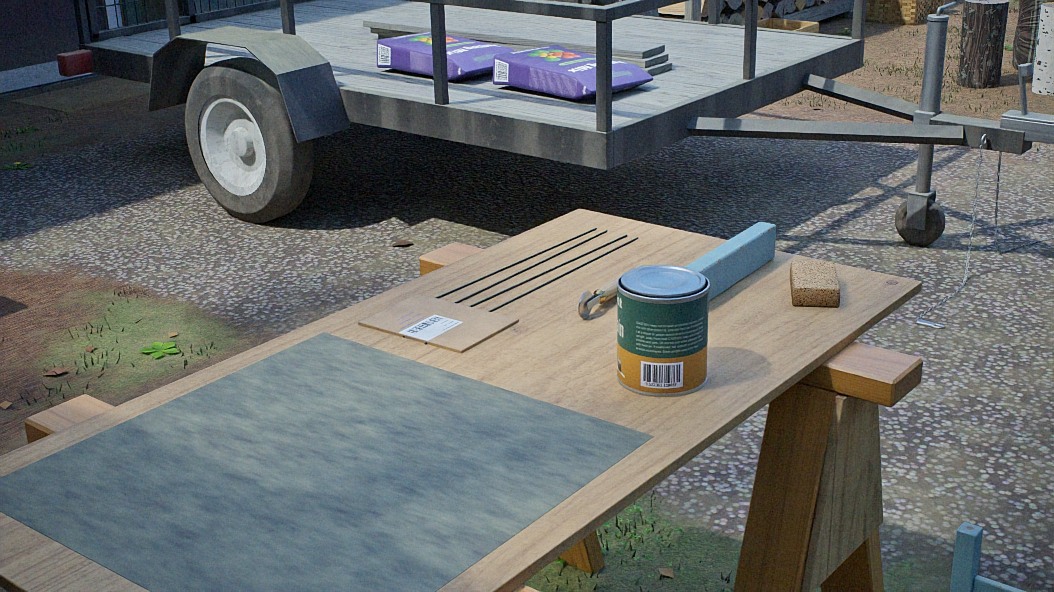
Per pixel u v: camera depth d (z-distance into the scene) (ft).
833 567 5.806
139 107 19.748
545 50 13.626
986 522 8.360
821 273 6.077
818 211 14.295
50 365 11.009
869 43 22.859
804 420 5.610
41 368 10.957
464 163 16.431
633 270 5.243
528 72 13.099
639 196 14.967
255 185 14.083
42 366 10.994
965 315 11.500
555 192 15.193
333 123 13.544
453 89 13.515
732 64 14.297
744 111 13.531
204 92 14.102
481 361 5.492
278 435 4.915
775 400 5.691
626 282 5.123
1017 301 11.768
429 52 13.881
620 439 4.816
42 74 21.277
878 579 6.431
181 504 4.462
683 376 5.116
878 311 5.884
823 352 5.492
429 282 6.367
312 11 18.302
